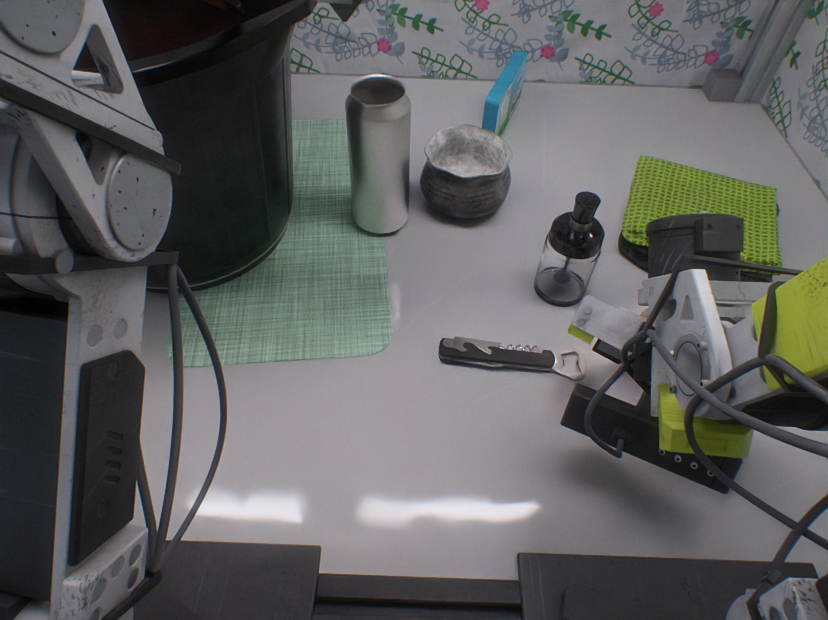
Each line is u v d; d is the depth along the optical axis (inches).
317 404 20.22
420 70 35.04
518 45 33.69
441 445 19.31
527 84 35.32
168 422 19.62
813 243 26.40
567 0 31.69
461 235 26.17
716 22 32.38
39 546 8.28
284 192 23.26
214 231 20.82
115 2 23.42
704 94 35.05
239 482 18.29
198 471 18.50
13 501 8.24
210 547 15.24
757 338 9.56
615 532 17.55
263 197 21.60
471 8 32.16
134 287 8.93
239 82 17.31
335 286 23.81
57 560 8.27
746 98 34.59
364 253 25.13
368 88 22.89
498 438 19.53
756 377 9.77
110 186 7.26
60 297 8.14
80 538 8.29
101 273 8.08
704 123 32.89
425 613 14.79
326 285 23.84
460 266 24.87
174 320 9.73
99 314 8.17
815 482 18.77
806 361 8.35
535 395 20.69
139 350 9.33
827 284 7.99
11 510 8.26
